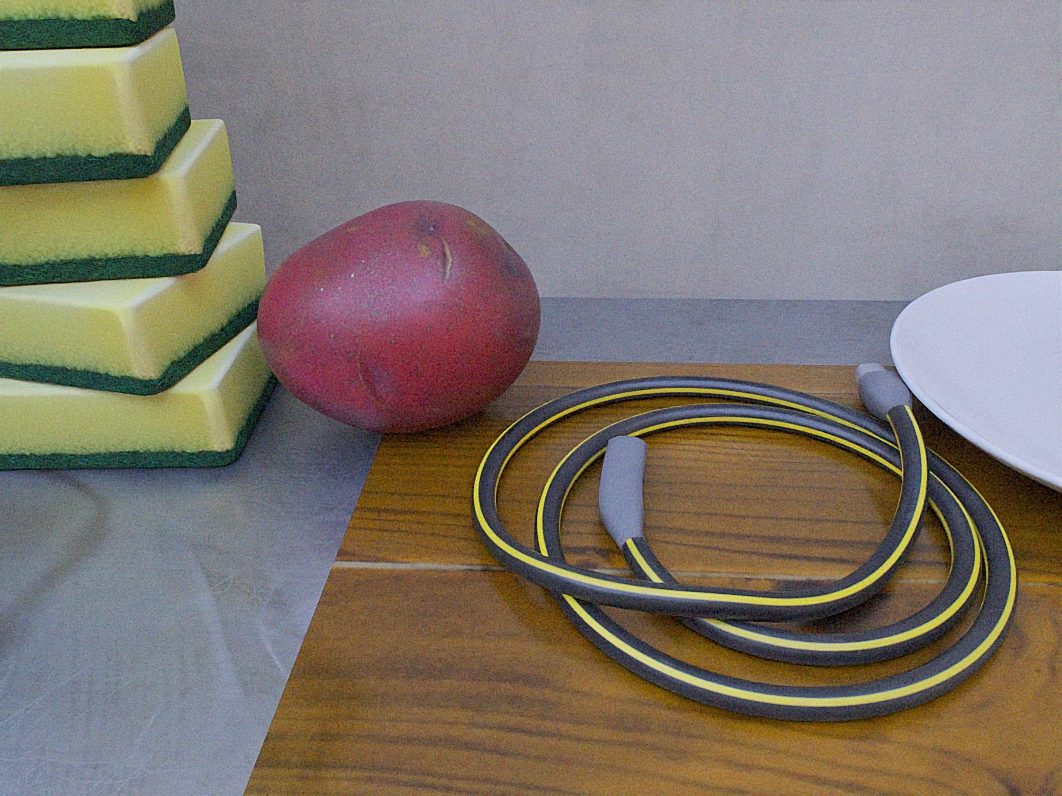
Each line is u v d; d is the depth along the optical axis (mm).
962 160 358
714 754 183
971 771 178
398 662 206
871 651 199
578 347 345
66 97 217
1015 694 195
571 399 293
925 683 189
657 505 255
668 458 275
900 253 380
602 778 179
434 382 257
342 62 355
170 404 265
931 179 363
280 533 251
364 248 258
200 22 351
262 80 361
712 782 177
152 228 246
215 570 238
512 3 339
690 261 389
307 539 249
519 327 270
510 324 265
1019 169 358
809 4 332
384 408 261
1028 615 215
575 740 187
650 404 303
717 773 179
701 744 185
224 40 354
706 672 192
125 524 256
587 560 235
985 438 256
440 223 266
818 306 373
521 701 196
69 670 209
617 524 233
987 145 354
